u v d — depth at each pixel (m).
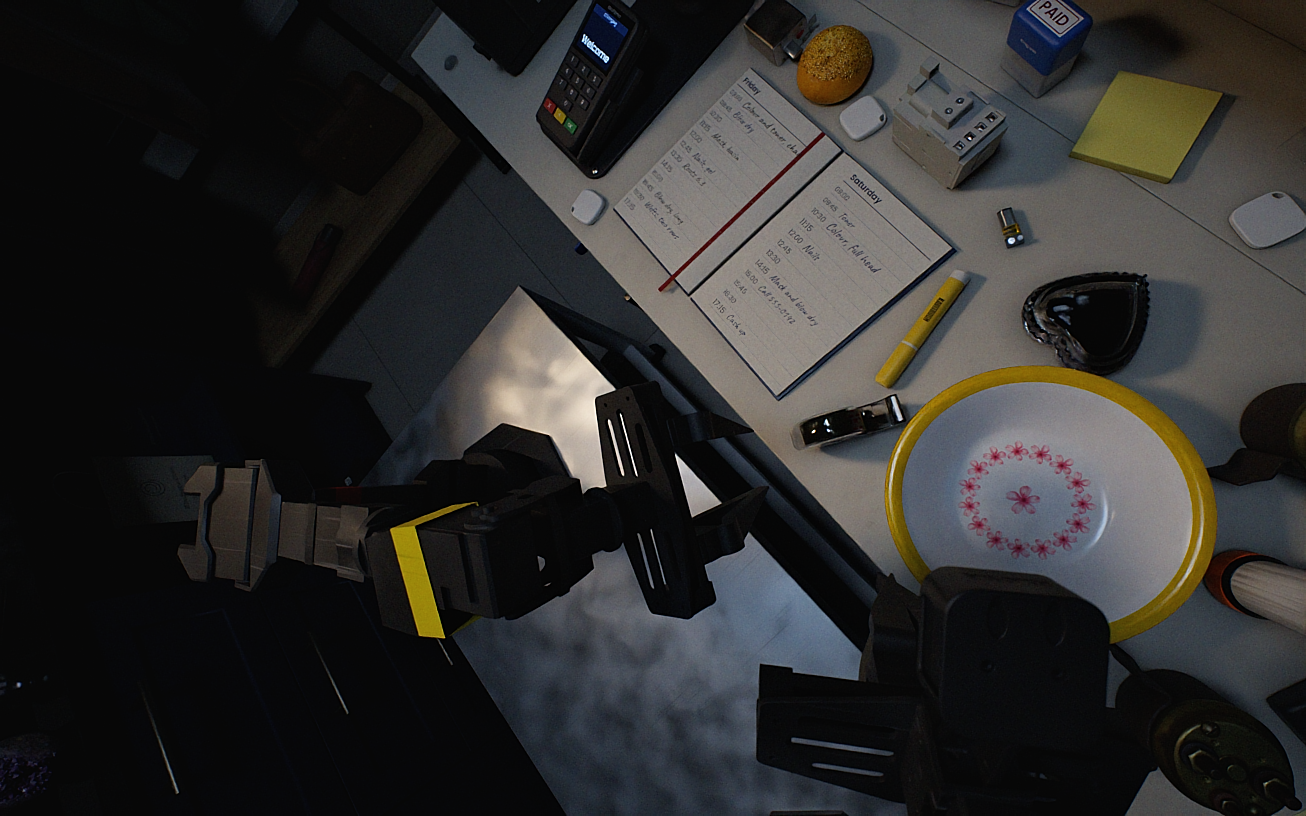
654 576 0.369
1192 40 0.476
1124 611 0.420
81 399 1.233
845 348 0.557
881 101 0.569
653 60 0.669
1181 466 0.414
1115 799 0.230
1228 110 0.462
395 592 0.323
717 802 0.718
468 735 1.163
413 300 1.811
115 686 0.809
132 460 1.191
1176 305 0.462
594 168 0.682
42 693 0.780
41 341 1.120
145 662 0.861
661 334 1.467
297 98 1.743
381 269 1.880
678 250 0.627
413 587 0.310
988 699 0.175
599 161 0.683
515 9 0.684
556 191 0.710
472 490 0.776
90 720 0.754
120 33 1.147
